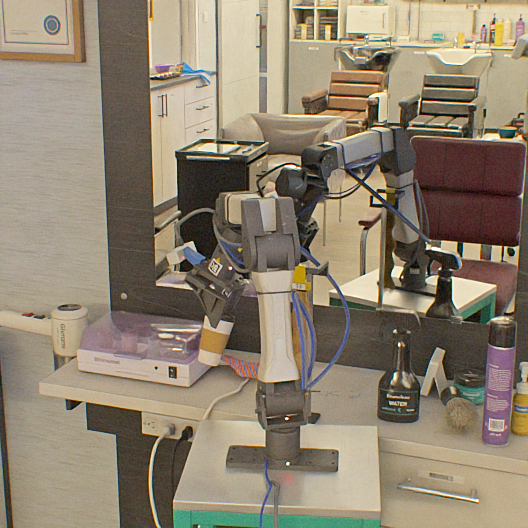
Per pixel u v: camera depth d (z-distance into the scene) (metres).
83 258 2.571
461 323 2.232
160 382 2.253
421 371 2.304
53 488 2.806
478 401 2.149
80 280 2.592
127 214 2.460
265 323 1.811
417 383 2.060
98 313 2.600
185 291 2.462
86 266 2.574
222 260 2.080
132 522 2.707
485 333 2.228
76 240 2.564
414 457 2.006
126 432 2.422
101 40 2.360
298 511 1.705
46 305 2.650
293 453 1.826
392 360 2.053
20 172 2.568
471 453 1.954
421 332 2.279
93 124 2.459
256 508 1.711
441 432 2.033
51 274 2.618
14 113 2.527
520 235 2.144
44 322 2.489
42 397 2.735
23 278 2.652
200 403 2.163
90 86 2.434
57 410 2.729
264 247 1.794
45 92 2.481
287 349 1.816
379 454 2.031
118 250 2.496
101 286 2.575
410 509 2.040
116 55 2.357
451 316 2.236
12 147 2.556
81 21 2.380
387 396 2.062
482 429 1.989
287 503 1.714
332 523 1.708
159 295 2.490
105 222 2.520
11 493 2.864
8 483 2.846
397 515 2.054
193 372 2.242
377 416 2.094
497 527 1.985
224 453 1.885
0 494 2.814
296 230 1.816
